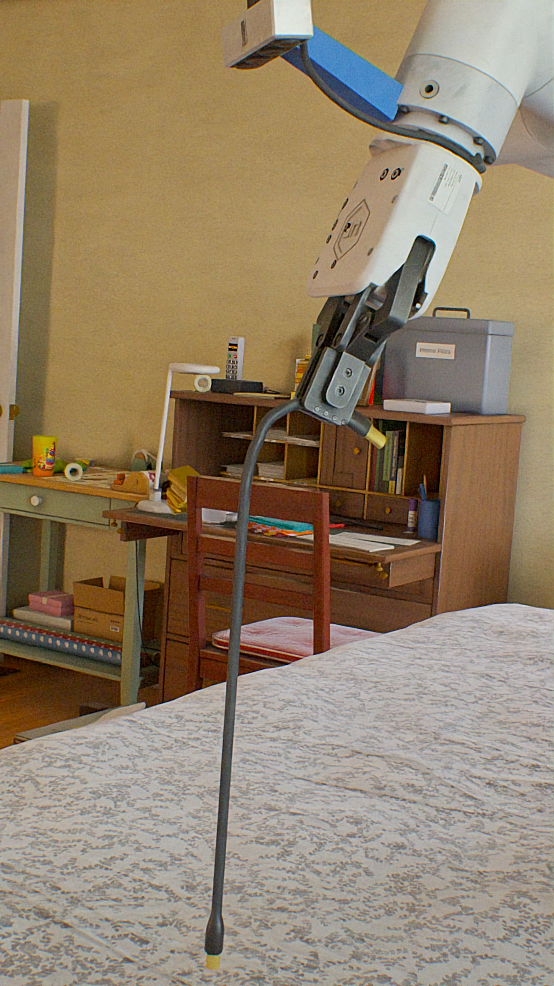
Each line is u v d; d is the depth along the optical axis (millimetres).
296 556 3301
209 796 1367
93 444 4958
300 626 3723
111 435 4910
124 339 4854
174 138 4687
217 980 978
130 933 1047
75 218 4945
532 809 1400
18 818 1278
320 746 1561
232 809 1333
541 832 1320
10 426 4897
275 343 4511
